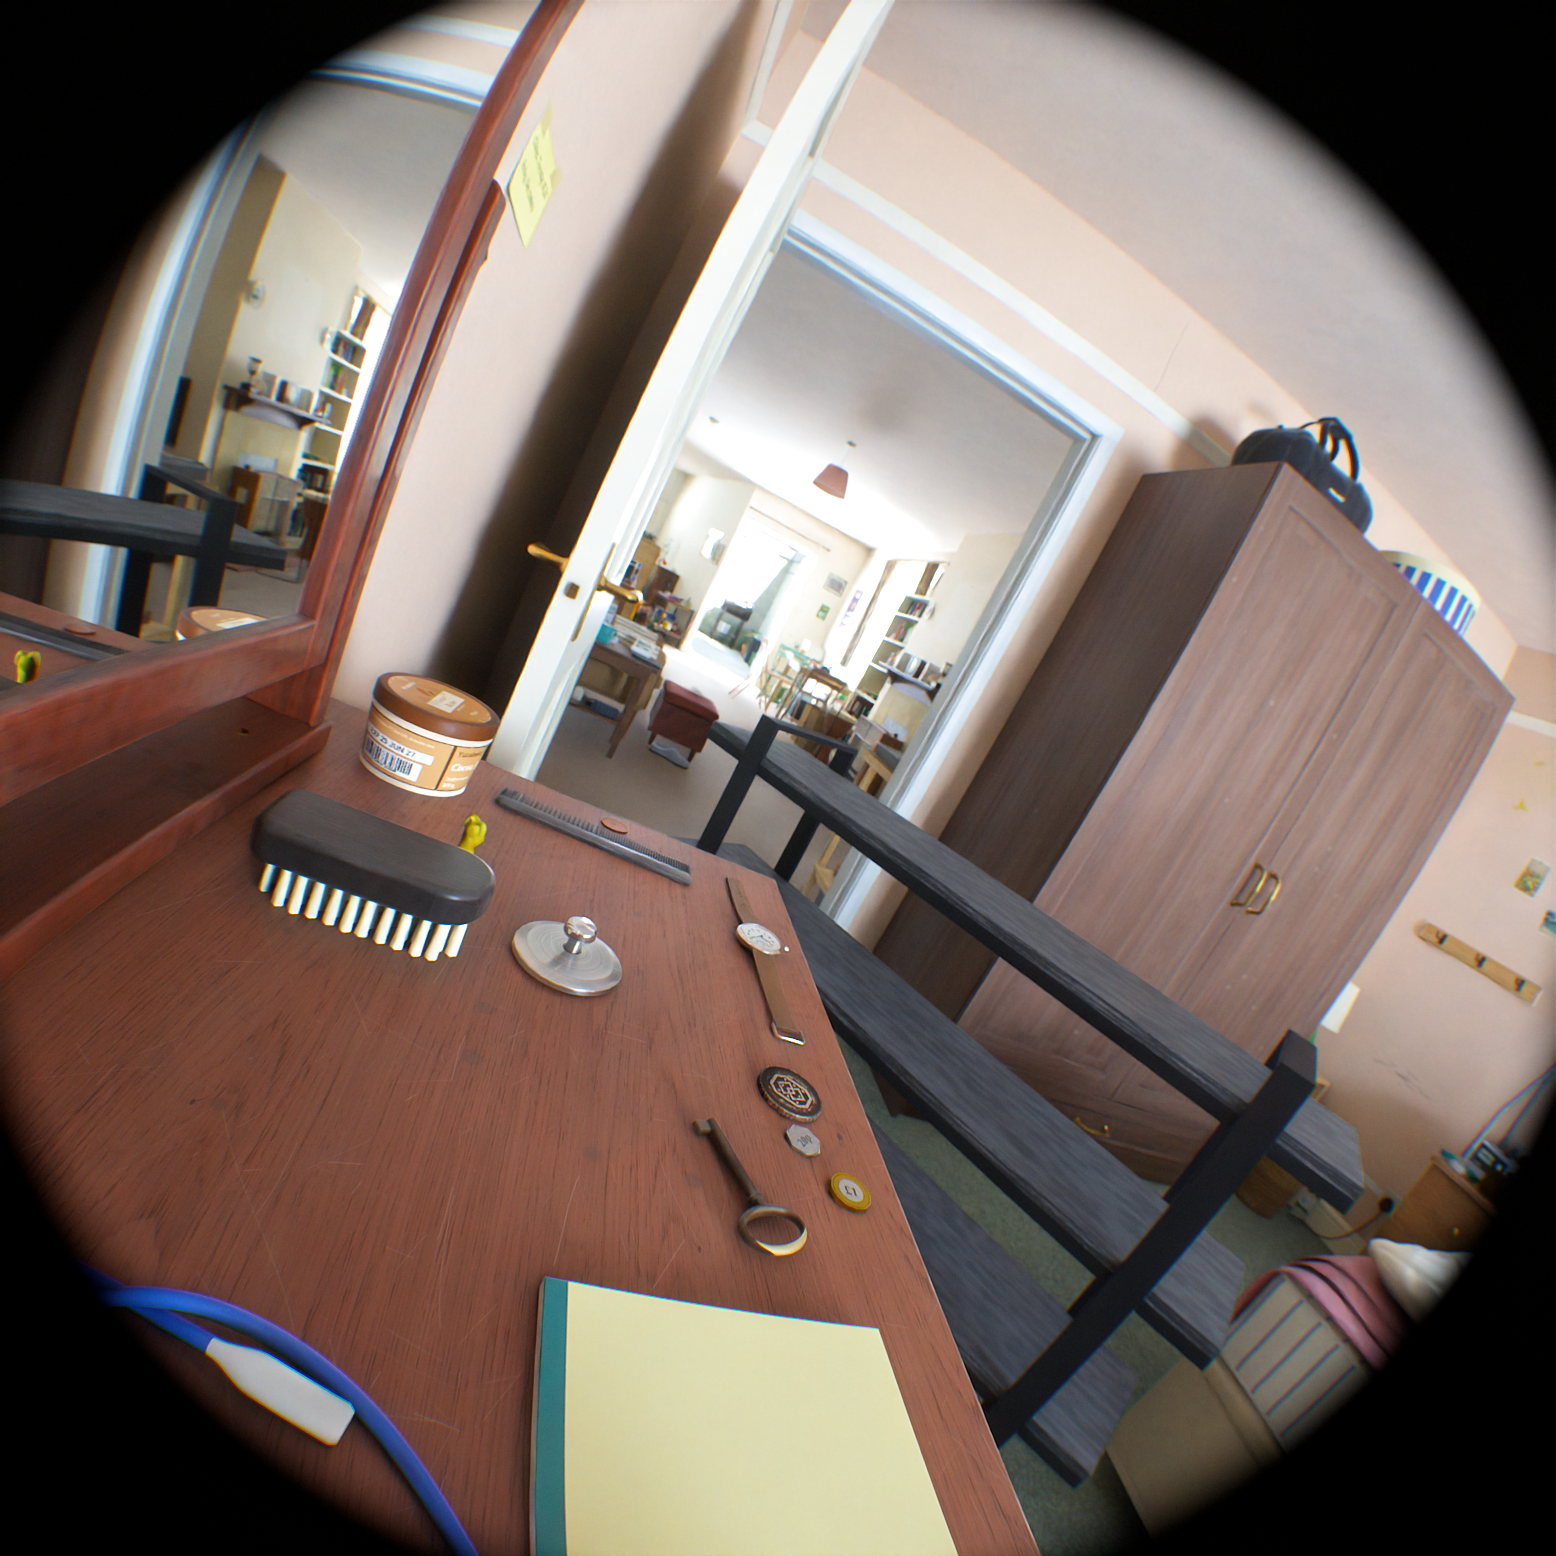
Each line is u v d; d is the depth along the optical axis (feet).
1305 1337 3.221
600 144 2.511
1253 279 5.800
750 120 5.567
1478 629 8.522
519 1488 0.568
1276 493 5.417
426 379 1.446
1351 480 6.188
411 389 1.441
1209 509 6.005
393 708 1.677
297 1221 0.702
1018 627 7.478
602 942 1.507
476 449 3.017
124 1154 0.651
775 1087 1.347
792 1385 0.783
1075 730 6.595
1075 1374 3.419
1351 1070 9.002
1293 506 5.477
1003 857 6.825
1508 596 7.849
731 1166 1.096
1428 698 6.303
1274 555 5.590
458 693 1.933
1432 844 6.883
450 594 3.773
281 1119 0.802
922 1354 0.928
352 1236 0.721
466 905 1.190
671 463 6.144
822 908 8.577
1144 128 4.803
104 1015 0.782
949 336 6.598
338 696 2.663
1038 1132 3.757
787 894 5.281
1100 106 4.816
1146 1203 3.548
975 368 6.988
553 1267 0.811
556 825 1.950
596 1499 0.575
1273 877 6.546
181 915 1.001
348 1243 0.711
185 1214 0.638
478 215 1.357
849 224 6.063
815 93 2.692
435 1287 0.717
